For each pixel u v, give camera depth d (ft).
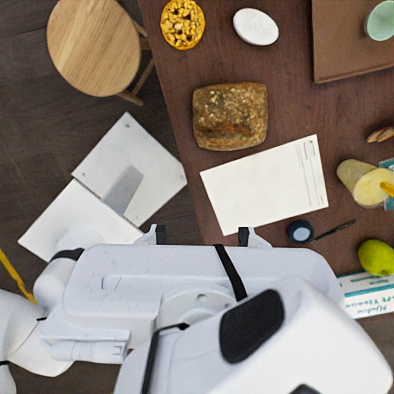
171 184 4.858
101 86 2.810
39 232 2.856
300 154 2.110
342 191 2.249
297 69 1.844
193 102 1.831
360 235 2.442
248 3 1.683
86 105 4.315
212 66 1.847
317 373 0.313
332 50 1.777
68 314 0.534
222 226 2.427
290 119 1.995
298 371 0.307
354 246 2.498
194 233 5.382
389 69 1.832
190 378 0.322
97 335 0.528
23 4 3.726
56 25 2.573
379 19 1.679
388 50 1.771
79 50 2.671
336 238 2.462
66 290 0.580
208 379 0.311
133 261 0.666
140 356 0.396
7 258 5.774
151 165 4.702
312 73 1.853
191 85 1.904
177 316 0.559
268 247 0.766
